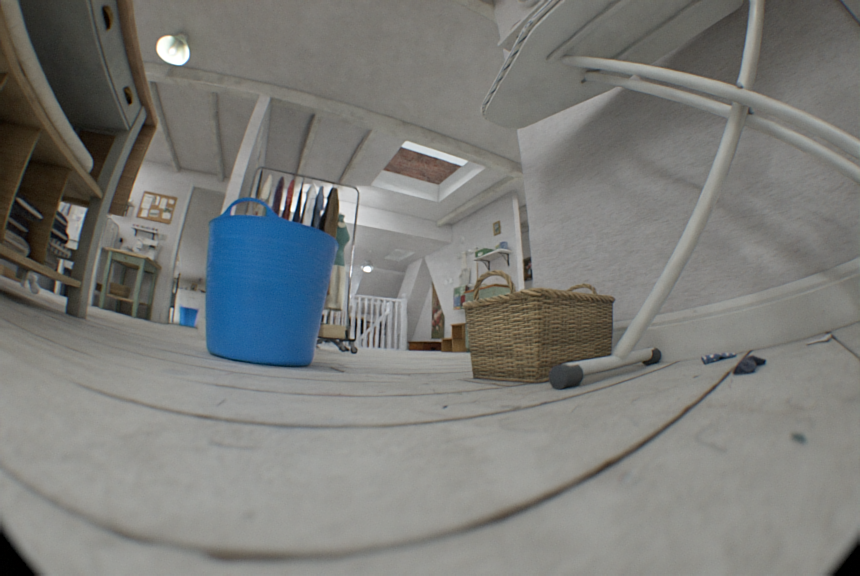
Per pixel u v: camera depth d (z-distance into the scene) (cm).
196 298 581.4
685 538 5.2
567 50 77.9
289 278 80.7
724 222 59.4
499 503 11.7
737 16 50.5
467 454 19.6
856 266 24.3
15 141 29.3
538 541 8.0
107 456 7.4
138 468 8.1
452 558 7.4
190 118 284.3
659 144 79.1
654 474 11.4
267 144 347.6
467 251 527.6
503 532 9.0
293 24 198.0
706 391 25.3
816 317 32.4
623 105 91.8
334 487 12.9
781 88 42.7
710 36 60.6
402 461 18.0
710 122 63.8
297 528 8.3
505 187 450.8
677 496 8.3
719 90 40.4
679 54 71.6
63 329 33.4
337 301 305.8
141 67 75.2
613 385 46.1
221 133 318.0
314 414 29.3
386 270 752.8
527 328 63.3
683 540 5.1
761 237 49.7
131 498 5.6
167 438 13.1
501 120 112.8
